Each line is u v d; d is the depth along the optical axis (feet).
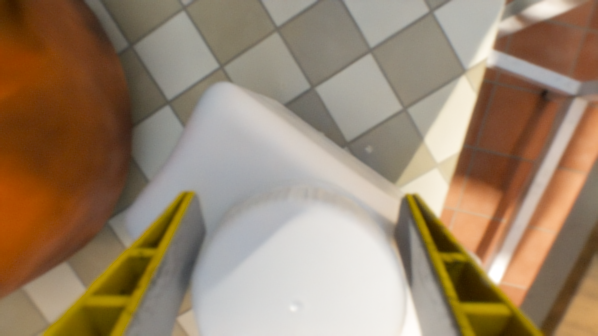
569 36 3.137
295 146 0.352
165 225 0.297
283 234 0.264
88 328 0.228
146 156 0.860
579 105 2.793
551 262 1.056
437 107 0.808
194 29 0.808
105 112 0.652
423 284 0.256
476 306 0.214
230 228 0.266
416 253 0.274
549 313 0.991
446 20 0.779
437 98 0.805
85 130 0.595
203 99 0.358
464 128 0.812
